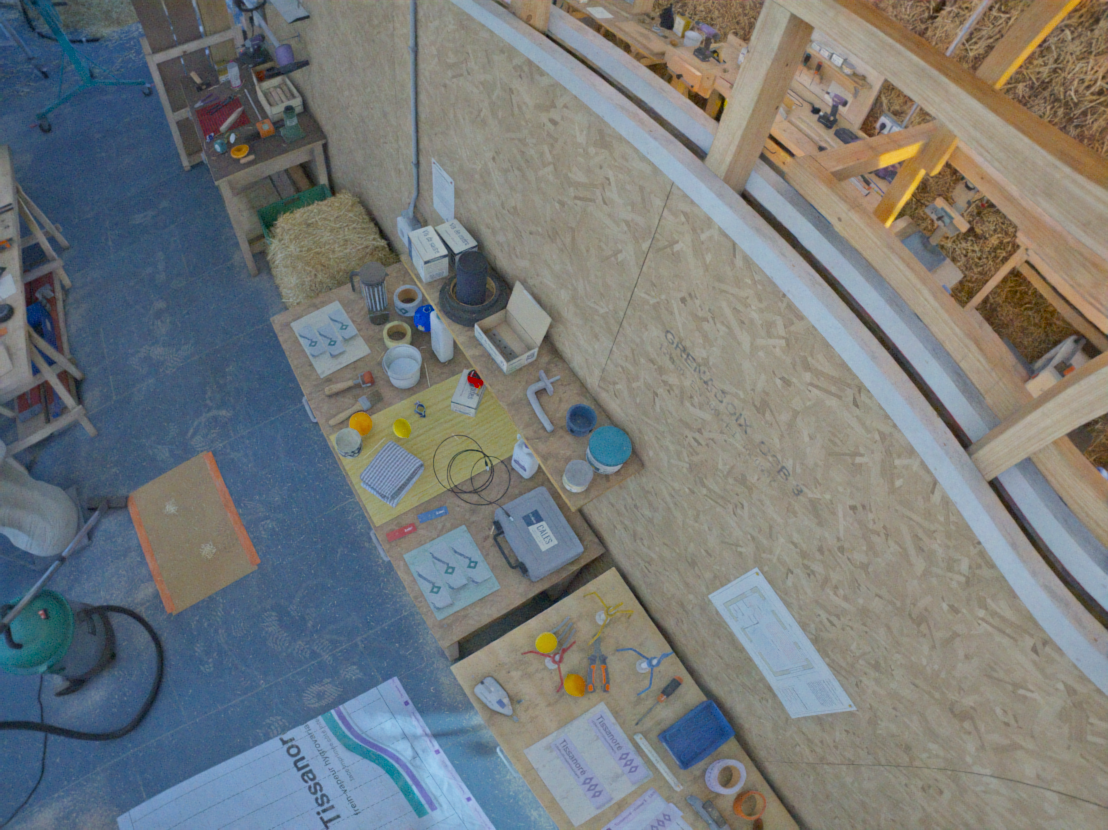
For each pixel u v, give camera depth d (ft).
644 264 3.720
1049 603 1.911
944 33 8.334
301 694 7.513
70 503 7.848
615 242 3.879
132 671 7.183
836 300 2.540
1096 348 7.995
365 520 8.921
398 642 8.090
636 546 5.794
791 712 4.404
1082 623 1.866
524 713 5.485
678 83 12.324
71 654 6.233
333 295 7.684
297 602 8.164
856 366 2.484
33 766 6.344
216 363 9.927
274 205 9.523
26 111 13.280
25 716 6.604
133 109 13.616
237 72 9.766
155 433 9.121
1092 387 1.611
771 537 3.781
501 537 6.370
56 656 5.984
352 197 8.544
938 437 2.237
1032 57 7.526
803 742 4.443
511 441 6.932
